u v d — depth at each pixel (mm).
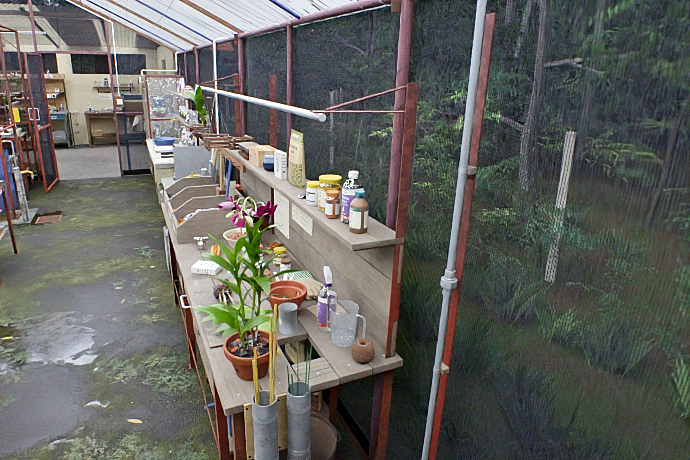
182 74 7328
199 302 1916
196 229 2584
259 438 1330
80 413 2390
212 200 2873
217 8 3147
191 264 2309
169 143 5744
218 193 3039
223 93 2295
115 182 7314
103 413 2402
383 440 1740
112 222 5418
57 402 2457
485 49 1116
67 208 5883
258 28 2995
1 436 2190
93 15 6853
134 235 5026
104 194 6602
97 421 2343
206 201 2858
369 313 1720
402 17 1464
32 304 3470
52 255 4395
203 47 5003
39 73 6586
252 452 1416
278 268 2307
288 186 2052
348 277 1859
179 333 3196
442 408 1463
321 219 1607
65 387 2581
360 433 2264
